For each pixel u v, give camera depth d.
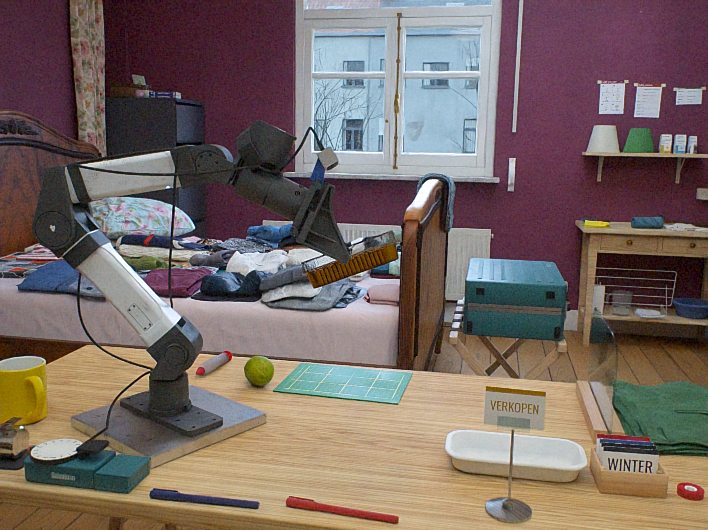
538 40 4.450
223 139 4.971
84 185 1.038
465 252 4.691
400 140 4.779
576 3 4.370
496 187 4.655
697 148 4.374
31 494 0.929
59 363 1.446
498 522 0.864
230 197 5.034
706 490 0.955
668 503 0.918
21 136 3.590
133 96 4.636
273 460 1.022
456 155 4.724
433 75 4.664
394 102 4.686
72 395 1.267
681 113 4.359
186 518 0.888
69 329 2.734
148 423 1.102
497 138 4.601
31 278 2.818
